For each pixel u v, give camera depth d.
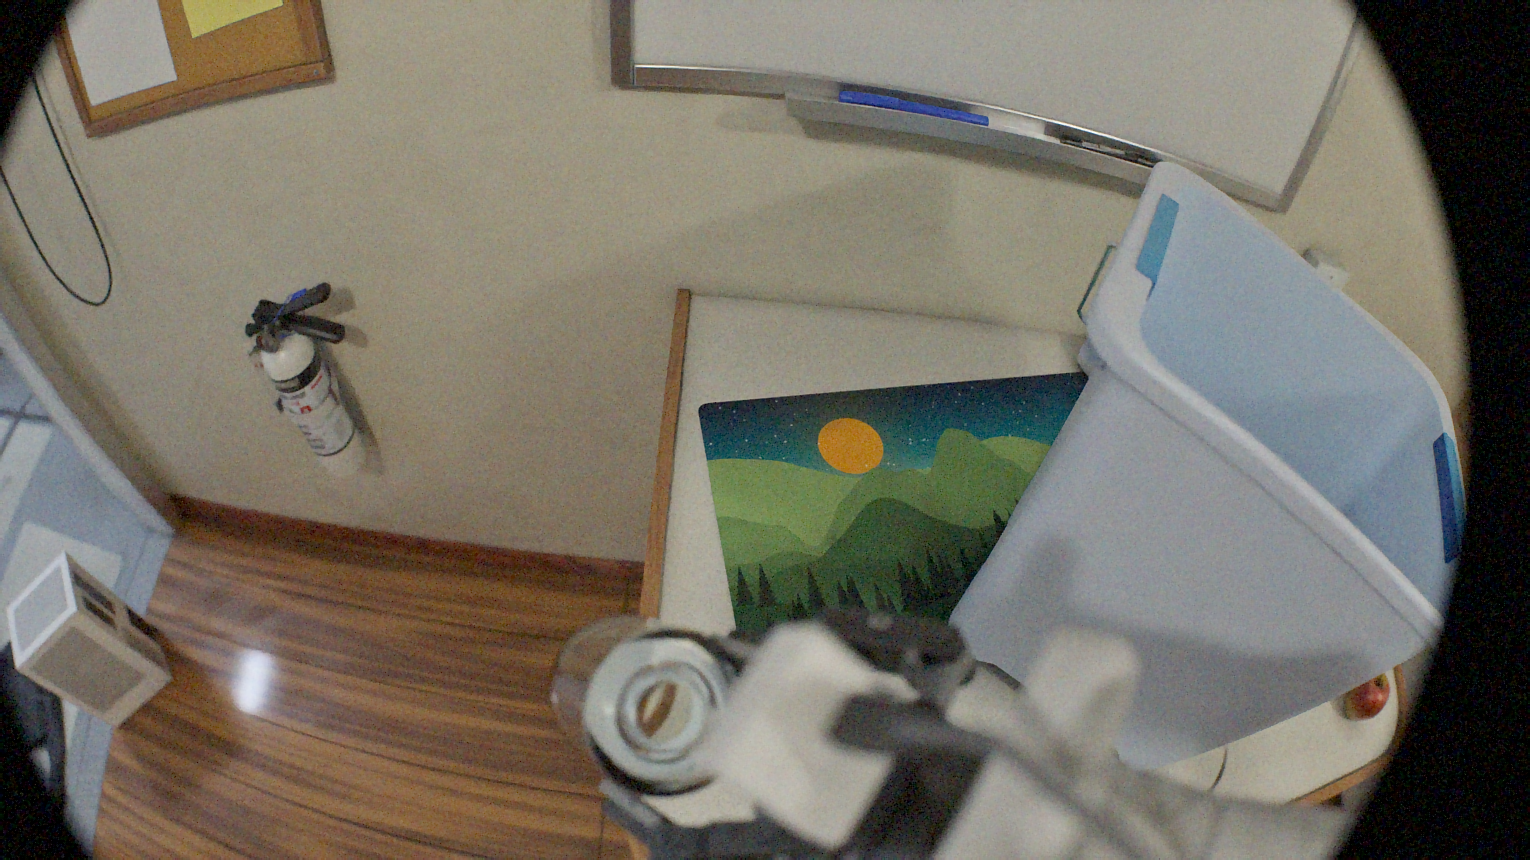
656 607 0.530
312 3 0.465
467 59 0.545
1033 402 0.693
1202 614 0.307
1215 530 0.273
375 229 0.702
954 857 0.098
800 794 0.121
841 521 0.594
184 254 0.717
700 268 0.740
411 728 1.109
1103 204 0.621
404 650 1.206
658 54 0.534
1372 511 0.318
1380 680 0.406
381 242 0.718
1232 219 0.367
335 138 0.604
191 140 0.580
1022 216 0.649
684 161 0.635
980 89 0.532
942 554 0.576
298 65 0.515
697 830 0.195
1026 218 0.651
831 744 0.125
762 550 0.574
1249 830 0.092
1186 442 0.263
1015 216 0.651
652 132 0.610
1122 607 0.354
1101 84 0.503
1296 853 0.078
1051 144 0.516
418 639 1.224
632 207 0.680
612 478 1.072
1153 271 0.297
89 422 0.965
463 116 0.594
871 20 0.494
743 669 0.258
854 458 0.637
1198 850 0.095
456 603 1.281
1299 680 0.266
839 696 0.130
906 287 0.741
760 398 0.677
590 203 0.677
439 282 0.766
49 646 0.748
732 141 0.615
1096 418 0.308
